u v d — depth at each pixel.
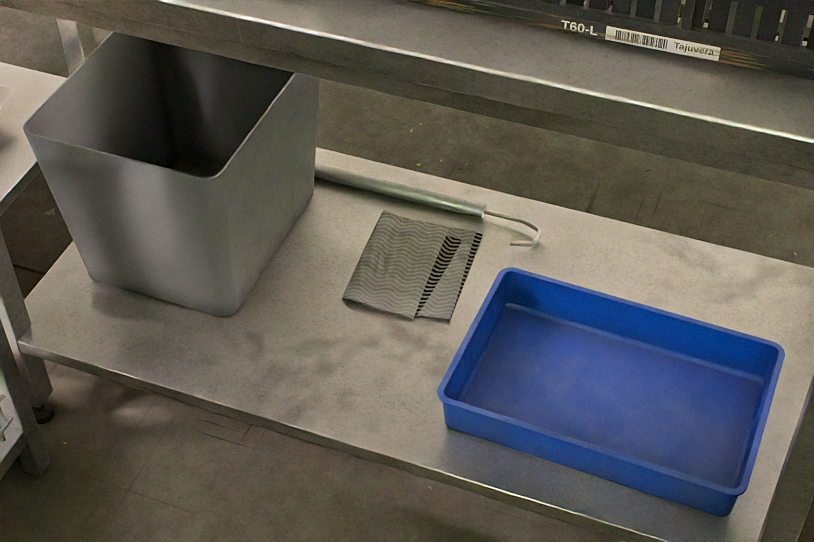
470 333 1.738
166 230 1.739
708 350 1.768
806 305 1.864
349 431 1.709
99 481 1.899
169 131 2.062
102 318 1.862
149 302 1.884
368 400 1.747
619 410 1.725
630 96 1.114
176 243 1.754
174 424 1.974
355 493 1.878
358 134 2.476
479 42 1.174
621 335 1.816
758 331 1.829
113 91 1.888
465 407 1.647
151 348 1.819
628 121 1.125
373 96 2.562
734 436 1.692
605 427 1.705
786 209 2.308
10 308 1.792
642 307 1.769
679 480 1.578
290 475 1.903
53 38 2.720
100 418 1.984
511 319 1.847
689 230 2.271
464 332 1.834
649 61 1.150
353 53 1.190
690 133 1.110
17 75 2.256
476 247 1.956
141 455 1.932
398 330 1.838
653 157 2.416
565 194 2.344
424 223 1.993
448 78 1.168
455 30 1.188
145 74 1.962
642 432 1.698
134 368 1.793
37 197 2.355
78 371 2.053
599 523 1.607
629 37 1.149
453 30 1.189
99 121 1.869
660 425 1.706
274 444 1.944
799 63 1.106
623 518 1.606
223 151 2.073
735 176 2.374
